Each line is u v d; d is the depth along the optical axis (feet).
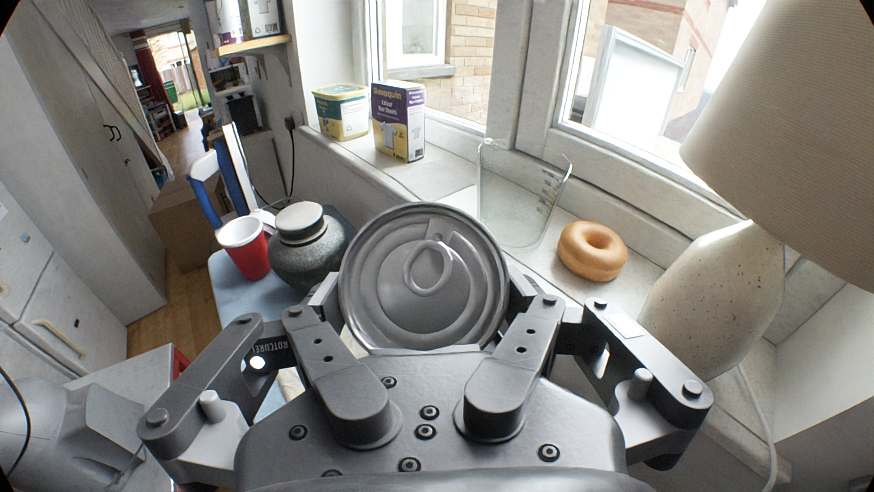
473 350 0.265
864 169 0.211
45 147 2.290
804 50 0.248
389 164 1.862
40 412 0.694
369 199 2.119
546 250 1.263
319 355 0.221
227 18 1.653
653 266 1.200
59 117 2.496
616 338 0.256
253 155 4.022
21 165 2.113
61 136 2.469
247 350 0.263
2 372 0.482
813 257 0.294
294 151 3.359
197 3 7.078
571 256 1.102
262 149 4.076
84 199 3.006
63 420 0.784
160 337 4.287
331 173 2.553
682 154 0.582
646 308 0.856
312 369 0.203
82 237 3.177
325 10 2.011
